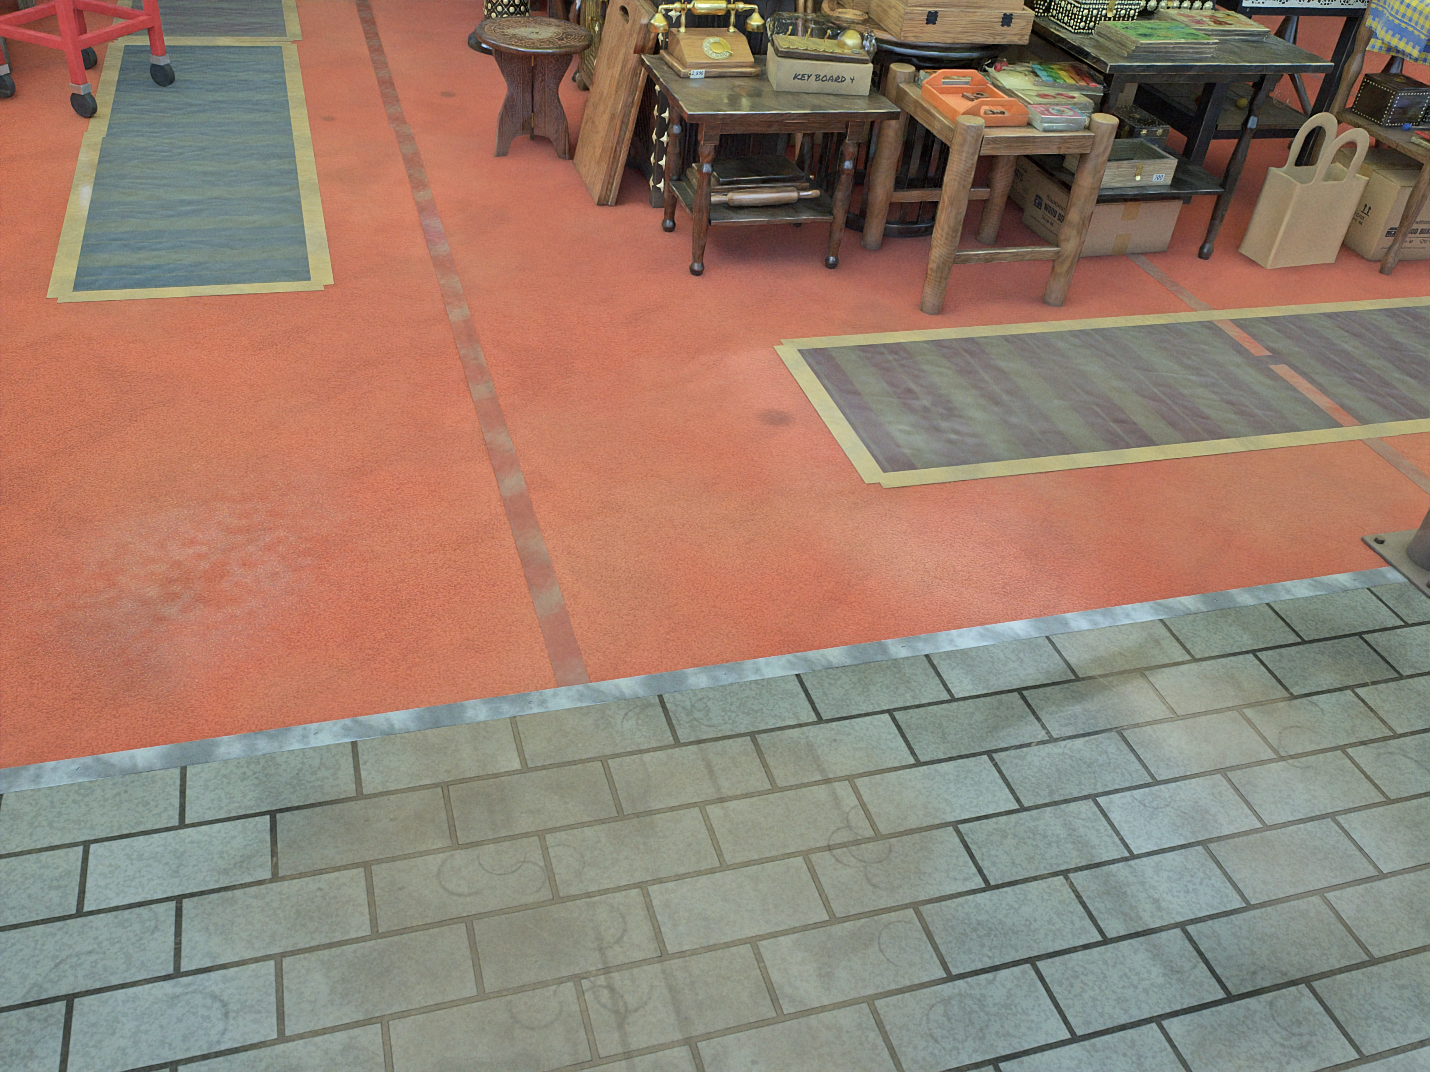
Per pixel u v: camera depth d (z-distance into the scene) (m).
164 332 2.572
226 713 1.750
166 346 2.529
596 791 1.698
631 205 3.328
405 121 3.671
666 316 2.835
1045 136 2.772
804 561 2.153
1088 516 2.344
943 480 2.394
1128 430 2.613
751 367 2.682
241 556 2.025
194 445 2.261
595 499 2.242
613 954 1.498
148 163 3.253
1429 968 1.591
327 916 1.503
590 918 1.535
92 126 3.418
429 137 3.589
